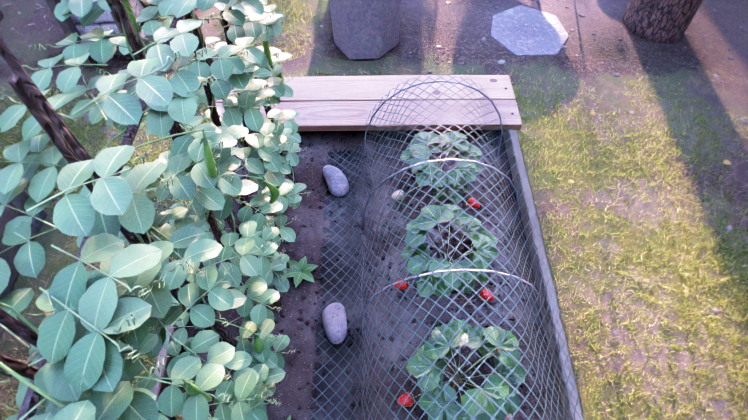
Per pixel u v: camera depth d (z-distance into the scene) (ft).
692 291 5.222
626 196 6.006
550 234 5.686
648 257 5.483
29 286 5.339
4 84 7.478
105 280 1.032
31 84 1.220
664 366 4.737
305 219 3.692
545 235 5.679
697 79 7.346
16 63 1.173
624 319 5.044
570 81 7.307
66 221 1.018
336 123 3.970
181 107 1.443
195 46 1.460
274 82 2.890
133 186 1.196
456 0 8.652
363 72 7.464
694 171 6.238
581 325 5.015
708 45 7.882
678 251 5.523
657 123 6.773
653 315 5.065
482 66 7.527
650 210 5.874
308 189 3.862
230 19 2.096
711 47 7.847
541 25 8.147
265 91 2.400
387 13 7.083
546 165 6.315
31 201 1.439
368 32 7.169
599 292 5.237
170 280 1.490
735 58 7.676
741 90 7.203
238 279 2.030
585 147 6.500
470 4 8.573
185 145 1.804
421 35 8.028
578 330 4.983
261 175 2.538
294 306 3.285
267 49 2.600
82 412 0.921
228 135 1.830
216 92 2.124
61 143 1.182
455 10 8.459
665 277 5.330
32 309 5.173
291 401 2.904
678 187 6.081
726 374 4.647
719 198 5.971
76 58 1.630
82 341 0.977
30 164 1.519
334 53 7.760
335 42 7.774
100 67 7.665
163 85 1.256
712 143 6.496
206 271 1.907
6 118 1.449
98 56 1.698
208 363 1.656
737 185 6.092
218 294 1.833
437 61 7.610
